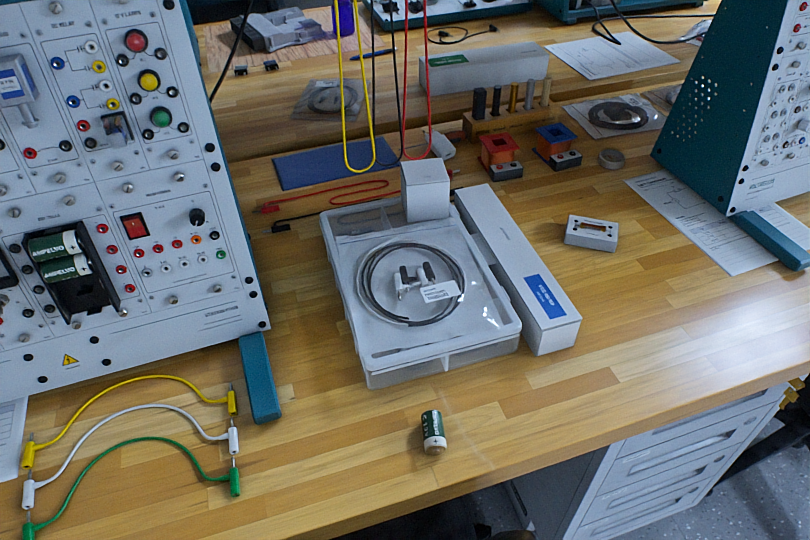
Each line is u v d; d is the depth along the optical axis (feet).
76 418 2.302
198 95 1.910
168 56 1.812
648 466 3.123
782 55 2.566
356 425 2.260
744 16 2.629
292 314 2.694
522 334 2.572
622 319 2.629
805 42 2.543
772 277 2.804
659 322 2.610
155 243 2.150
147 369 2.477
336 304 2.735
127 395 2.380
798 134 2.916
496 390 2.365
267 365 2.378
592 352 2.495
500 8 5.314
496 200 2.982
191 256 2.232
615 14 5.398
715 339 2.531
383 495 2.050
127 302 2.245
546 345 2.441
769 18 2.513
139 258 2.160
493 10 5.306
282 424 2.269
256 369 2.362
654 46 4.828
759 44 2.597
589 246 2.976
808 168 3.108
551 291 2.500
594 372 2.418
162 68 1.825
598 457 2.809
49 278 1.981
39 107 1.761
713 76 2.897
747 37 2.646
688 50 4.779
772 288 2.750
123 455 2.180
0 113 1.731
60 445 2.213
